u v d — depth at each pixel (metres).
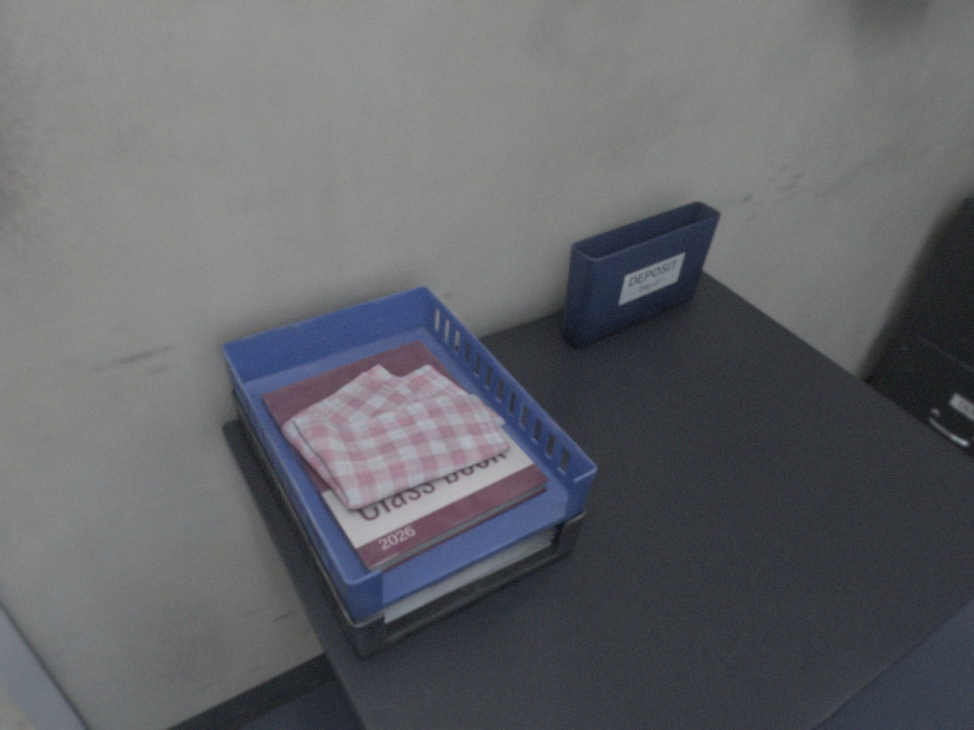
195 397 0.844
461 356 0.862
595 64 0.876
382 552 0.647
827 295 1.590
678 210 1.060
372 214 0.830
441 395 0.792
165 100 0.640
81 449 0.801
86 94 0.603
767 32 1.004
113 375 0.770
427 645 0.674
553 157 0.927
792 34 1.034
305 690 1.360
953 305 1.679
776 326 1.102
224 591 1.074
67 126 0.609
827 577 0.758
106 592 0.946
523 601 0.716
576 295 0.981
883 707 1.409
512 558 0.746
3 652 0.894
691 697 0.650
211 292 0.777
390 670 0.653
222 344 0.822
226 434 0.862
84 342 0.731
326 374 0.824
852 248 1.525
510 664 0.665
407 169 0.820
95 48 0.587
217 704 1.238
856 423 0.946
